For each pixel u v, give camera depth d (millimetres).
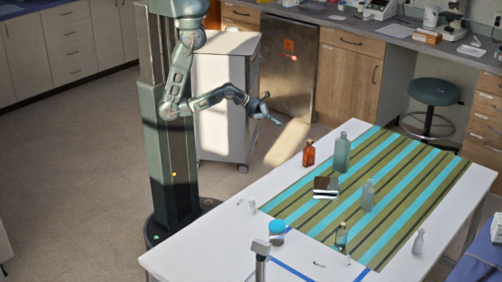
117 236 2843
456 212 1798
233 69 3002
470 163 2087
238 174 3397
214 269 1563
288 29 3692
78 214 3014
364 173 2027
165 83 2139
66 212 3029
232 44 3089
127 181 3325
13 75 4073
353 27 3305
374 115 3521
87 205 3093
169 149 2304
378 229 1722
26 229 2879
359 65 3437
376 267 1561
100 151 3660
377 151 2176
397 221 1758
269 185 1959
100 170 3440
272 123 4027
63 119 4112
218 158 3367
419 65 3730
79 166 3484
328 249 1640
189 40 1915
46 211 3034
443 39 3134
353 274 1538
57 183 3300
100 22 4548
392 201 1861
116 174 3397
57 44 4292
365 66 3406
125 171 3429
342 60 3520
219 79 3053
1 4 4127
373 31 3235
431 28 3300
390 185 1952
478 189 1922
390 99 3599
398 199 1872
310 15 3544
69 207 3073
